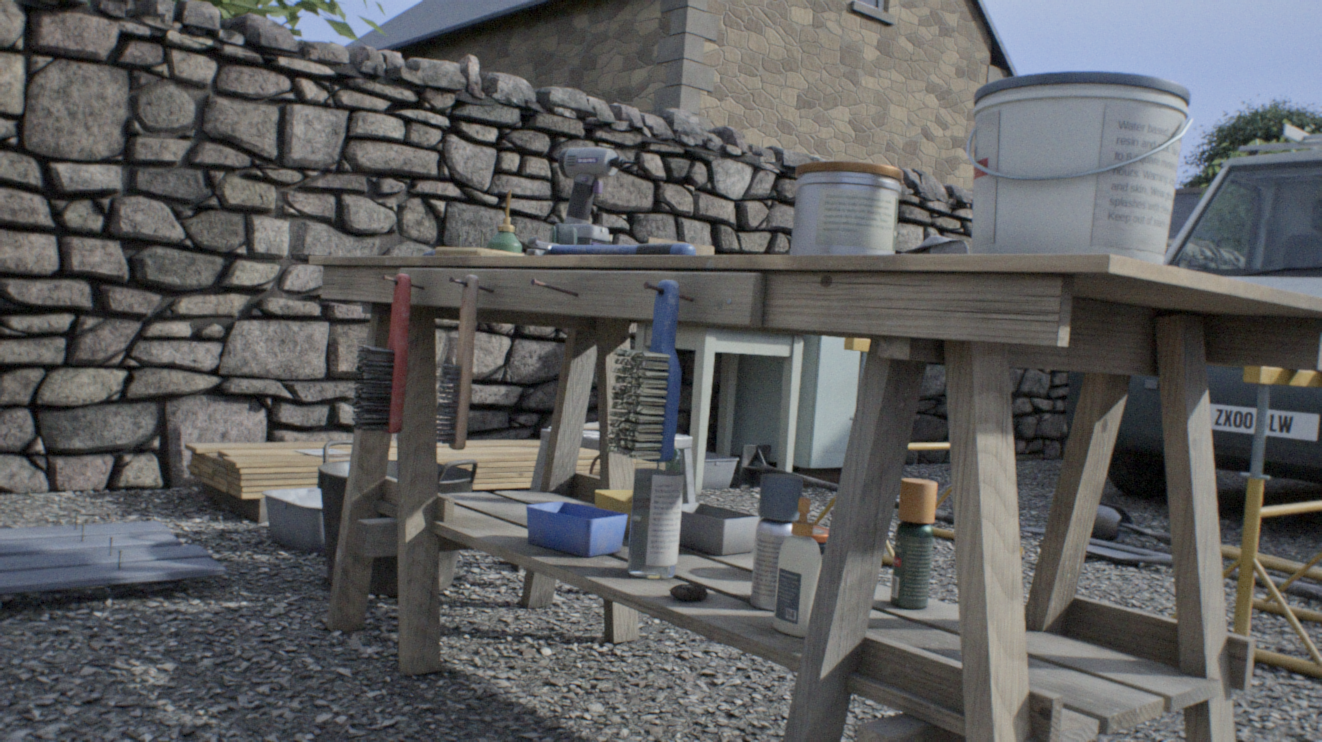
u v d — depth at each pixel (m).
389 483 2.355
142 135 3.879
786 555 1.546
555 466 2.649
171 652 2.169
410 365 2.184
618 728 1.942
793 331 2.210
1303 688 2.522
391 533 2.258
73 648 2.147
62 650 2.136
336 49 4.301
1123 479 5.895
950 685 1.283
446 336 4.707
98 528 2.928
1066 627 1.711
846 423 5.405
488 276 1.802
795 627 1.530
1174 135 1.180
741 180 5.702
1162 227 1.191
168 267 3.919
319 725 1.853
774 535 1.663
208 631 2.307
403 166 4.469
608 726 1.948
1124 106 1.147
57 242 3.758
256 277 4.124
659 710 2.035
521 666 2.233
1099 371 1.467
